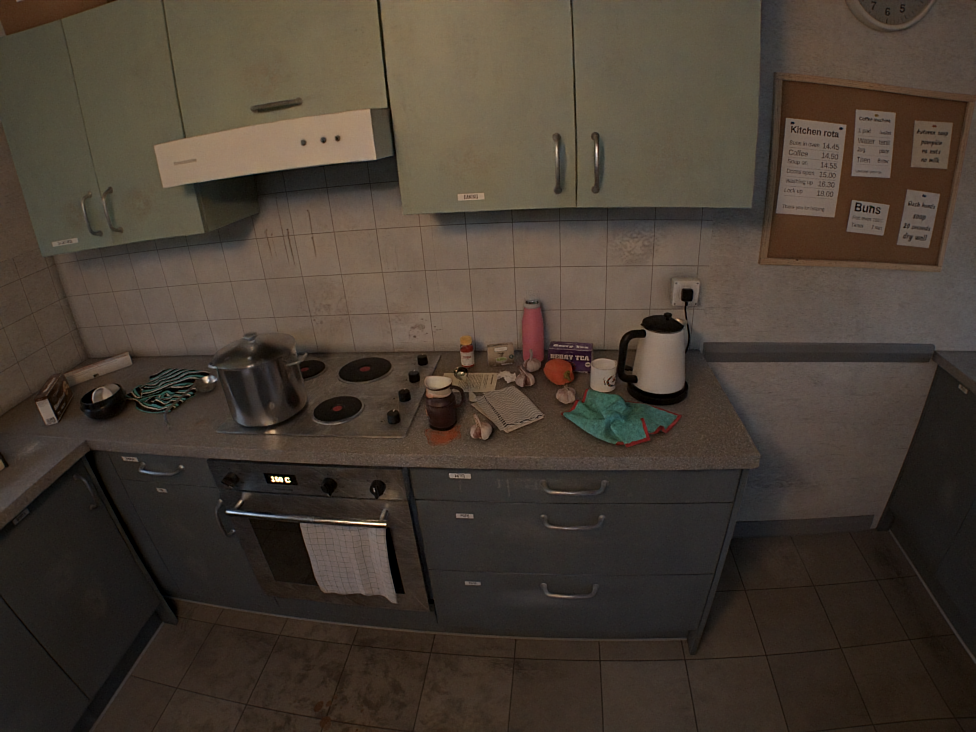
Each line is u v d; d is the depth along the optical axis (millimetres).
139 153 1264
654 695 1495
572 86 1101
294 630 1803
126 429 1451
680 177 1166
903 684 1349
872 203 1396
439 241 1635
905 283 1504
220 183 1417
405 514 1366
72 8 1101
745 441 1220
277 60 1128
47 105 1209
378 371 1674
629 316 1681
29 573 1189
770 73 1285
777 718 1350
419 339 1806
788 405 1772
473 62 1098
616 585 1472
